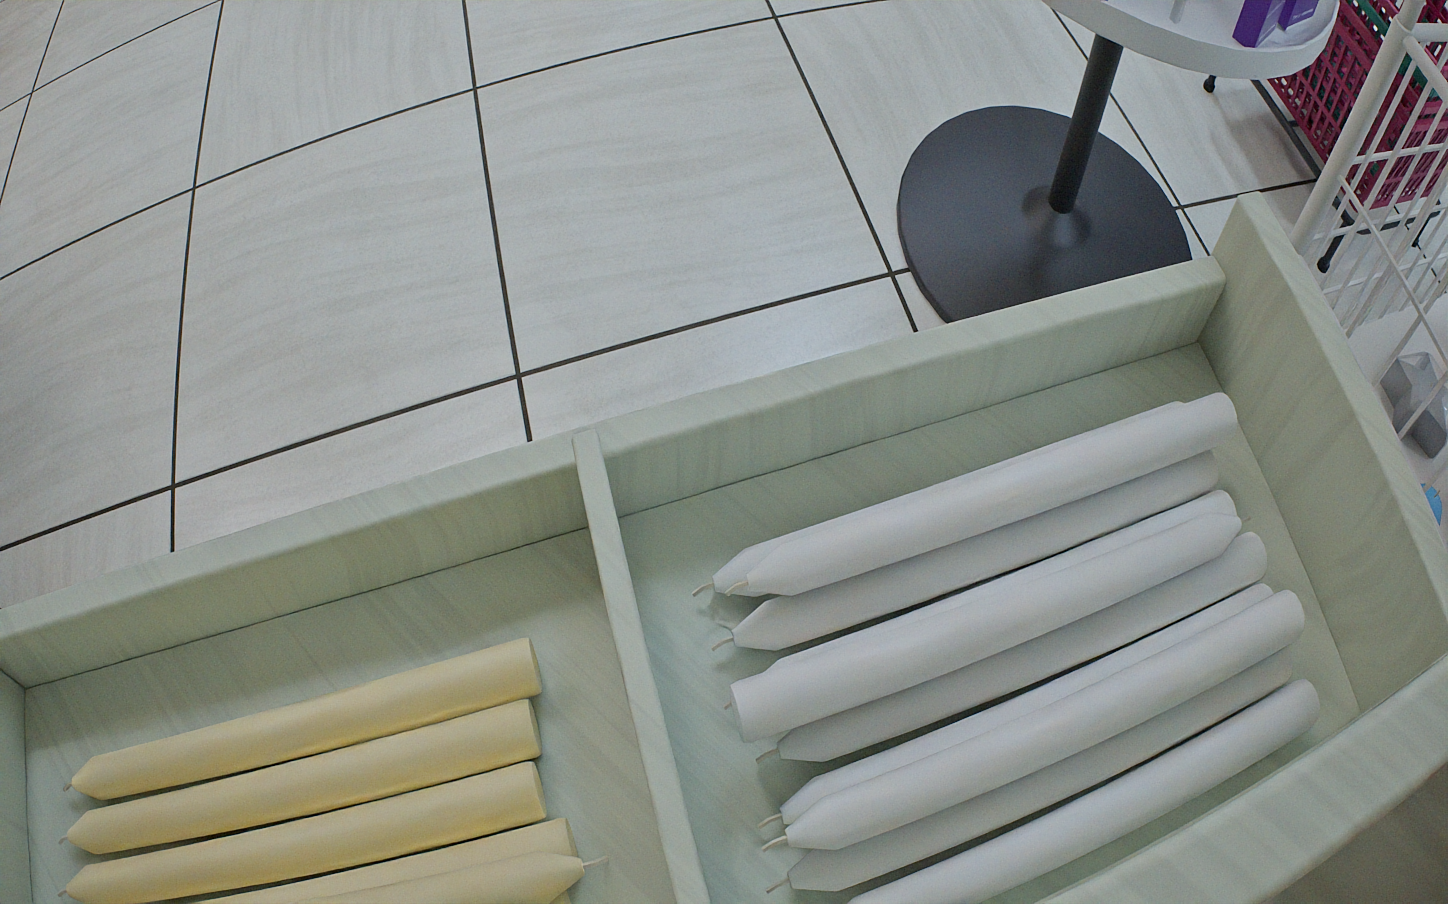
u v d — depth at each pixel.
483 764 0.272
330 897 0.239
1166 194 1.349
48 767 0.272
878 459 0.330
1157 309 0.326
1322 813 0.096
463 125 1.395
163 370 1.200
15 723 0.270
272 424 1.160
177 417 1.166
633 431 0.295
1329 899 0.122
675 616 0.305
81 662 0.284
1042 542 0.303
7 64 1.590
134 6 1.625
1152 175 1.365
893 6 1.527
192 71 1.500
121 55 1.547
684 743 0.287
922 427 0.336
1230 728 0.272
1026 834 0.261
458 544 0.303
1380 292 0.667
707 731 0.289
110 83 1.508
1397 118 1.045
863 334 1.220
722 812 0.278
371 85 1.447
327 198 1.335
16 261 1.310
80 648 0.278
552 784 0.281
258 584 0.284
